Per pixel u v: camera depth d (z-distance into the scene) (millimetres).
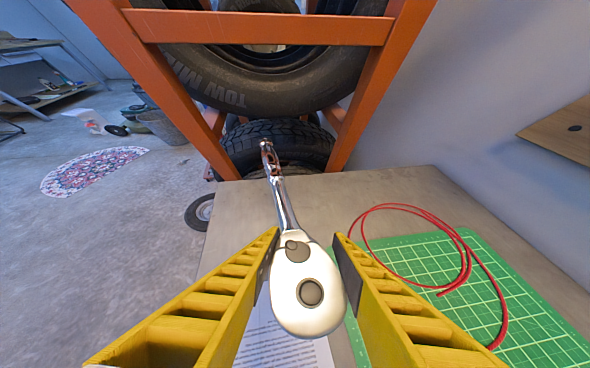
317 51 372
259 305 207
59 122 2146
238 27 168
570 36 214
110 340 712
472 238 276
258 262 67
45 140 1832
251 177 707
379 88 251
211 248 257
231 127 1054
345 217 303
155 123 1490
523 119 264
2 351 682
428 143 434
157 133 1613
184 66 280
